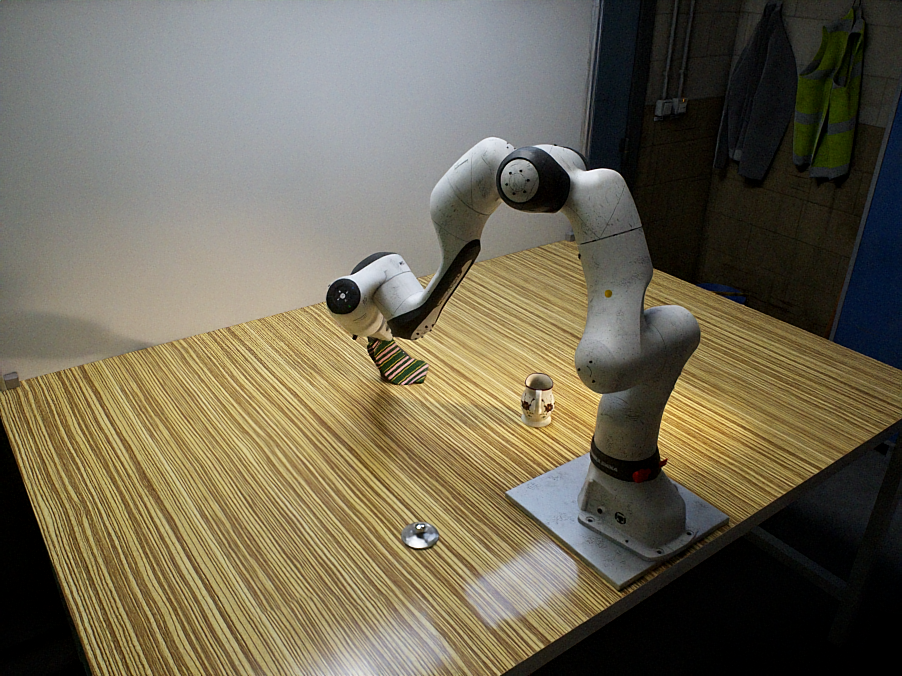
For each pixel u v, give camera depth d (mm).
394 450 1590
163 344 1984
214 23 1758
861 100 3298
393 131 2154
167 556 1303
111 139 1722
